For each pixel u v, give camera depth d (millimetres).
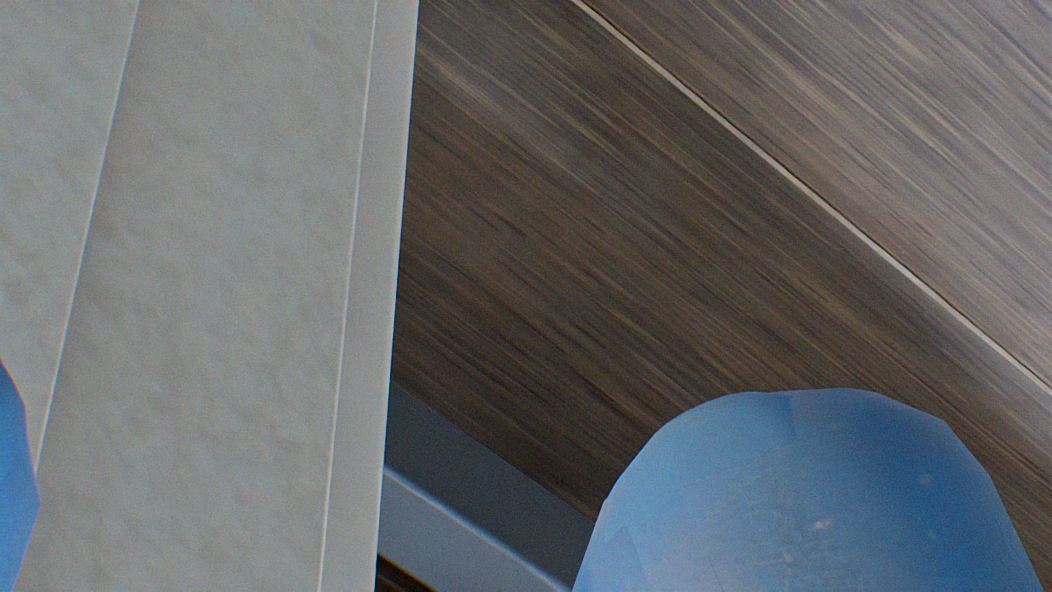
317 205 361
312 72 381
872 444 95
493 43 679
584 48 681
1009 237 722
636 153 701
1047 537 793
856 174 707
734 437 95
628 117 694
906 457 95
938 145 702
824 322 739
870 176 708
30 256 287
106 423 300
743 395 99
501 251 721
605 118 694
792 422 96
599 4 673
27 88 305
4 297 280
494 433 763
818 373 750
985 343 745
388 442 609
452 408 756
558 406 756
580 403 756
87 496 290
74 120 309
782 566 92
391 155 396
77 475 290
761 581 92
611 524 97
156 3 360
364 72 392
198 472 307
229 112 358
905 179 709
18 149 297
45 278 287
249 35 374
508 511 629
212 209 341
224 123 356
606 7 673
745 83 689
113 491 293
